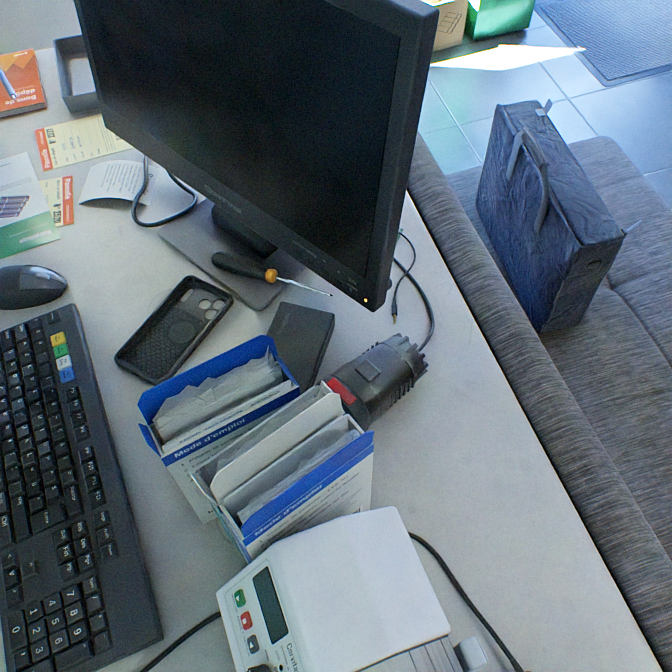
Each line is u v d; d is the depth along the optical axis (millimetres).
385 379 736
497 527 708
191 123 794
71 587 666
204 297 884
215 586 682
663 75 2542
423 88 557
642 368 1366
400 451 758
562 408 898
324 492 571
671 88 2498
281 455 555
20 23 2311
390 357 754
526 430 769
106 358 839
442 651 512
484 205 1547
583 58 2612
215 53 688
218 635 656
